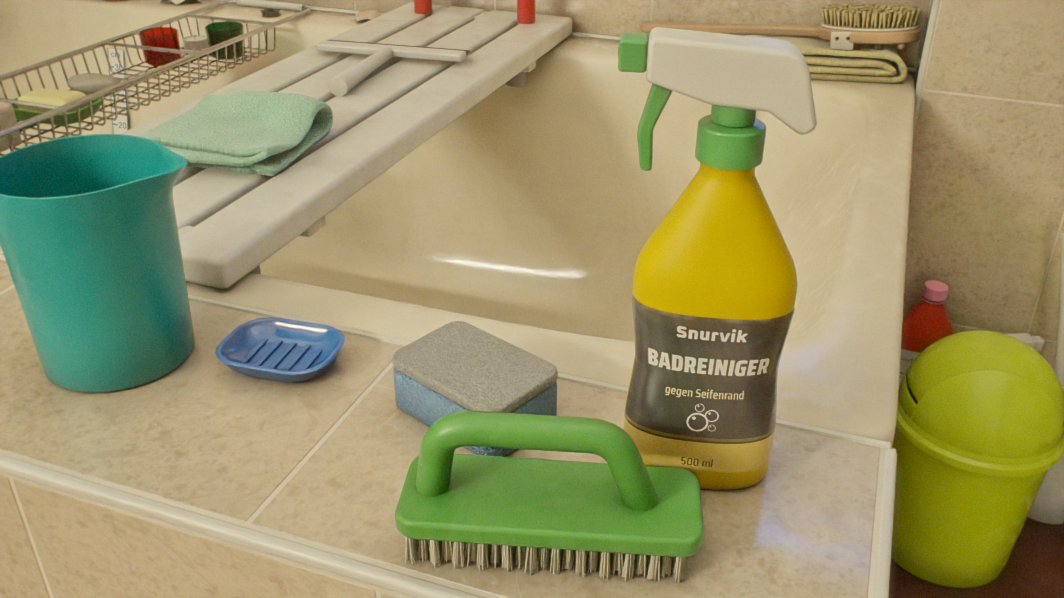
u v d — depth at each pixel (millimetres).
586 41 1447
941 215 1327
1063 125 1219
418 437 599
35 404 624
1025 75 1207
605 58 1383
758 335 503
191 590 564
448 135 1501
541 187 1476
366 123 1019
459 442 481
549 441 476
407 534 487
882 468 578
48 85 1735
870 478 569
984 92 1233
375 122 1022
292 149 928
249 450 585
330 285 1584
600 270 1468
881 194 946
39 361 668
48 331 611
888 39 1256
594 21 1461
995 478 1108
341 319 723
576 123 1424
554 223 1486
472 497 501
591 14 1457
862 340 706
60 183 656
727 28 1356
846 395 644
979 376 1097
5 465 571
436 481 495
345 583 509
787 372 668
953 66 1232
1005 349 1115
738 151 463
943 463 1128
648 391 535
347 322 720
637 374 538
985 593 1207
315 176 888
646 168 484
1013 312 1355
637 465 483
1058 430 1101
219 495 549
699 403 528
